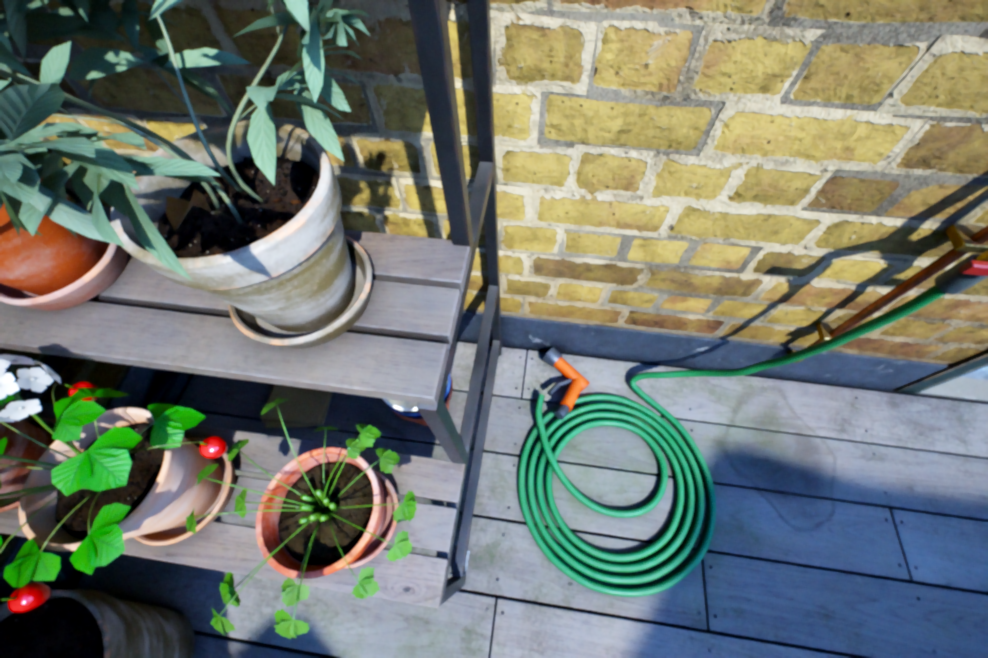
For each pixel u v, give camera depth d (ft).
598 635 2.510
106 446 1.266
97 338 1.247
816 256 2.126
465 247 1.407
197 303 1.306
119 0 1.491
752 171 1.739
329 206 0.922
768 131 1.579
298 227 0.847
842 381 3.245
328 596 2.629
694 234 2.106
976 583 2.617
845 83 1.401
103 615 1.919
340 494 1.501
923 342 2.675
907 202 1.778
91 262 1.300
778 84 1.428
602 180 1.889
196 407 3.274
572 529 2.858
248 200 0.951
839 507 2.848
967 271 1.457
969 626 2.508
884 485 2.915
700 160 1.734
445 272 1.355
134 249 0.811
